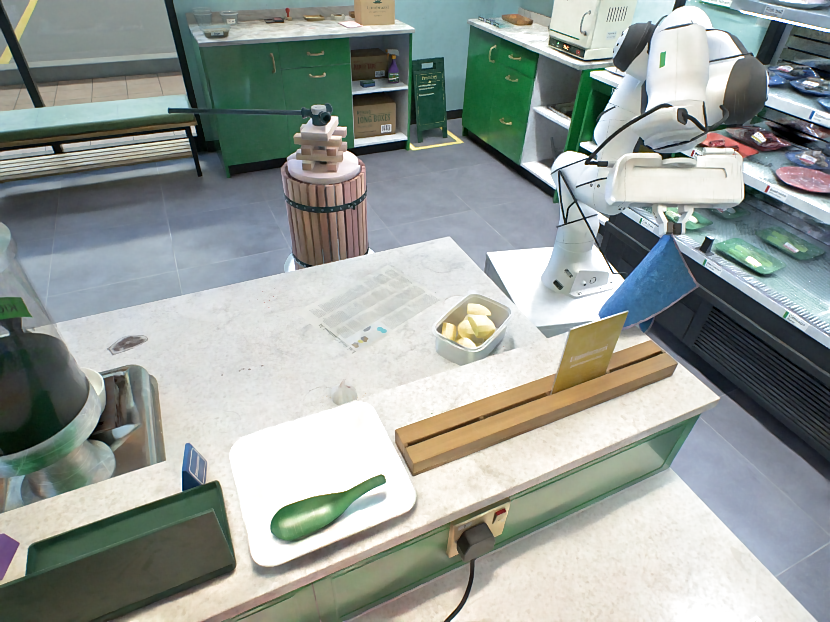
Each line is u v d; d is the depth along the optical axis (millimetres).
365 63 3768
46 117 3165
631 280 878
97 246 2890
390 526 623
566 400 746
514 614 738
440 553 724
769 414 2109
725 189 792
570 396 752
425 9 3977
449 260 1426
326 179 2047
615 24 2879
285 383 1060
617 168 795
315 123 2029
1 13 3007
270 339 1160
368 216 3246
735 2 1974
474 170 3820
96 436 893
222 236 3012
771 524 1740
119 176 3558
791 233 2274
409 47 3585
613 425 752
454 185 3619
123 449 875
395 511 615
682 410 778
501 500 699
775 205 2412
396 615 732
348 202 2130
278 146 3590
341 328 1195
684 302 2238
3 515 618
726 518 1751
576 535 831
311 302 1265
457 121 4597
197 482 640
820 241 2320
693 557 810
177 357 1107
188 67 3557
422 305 1269
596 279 1572
